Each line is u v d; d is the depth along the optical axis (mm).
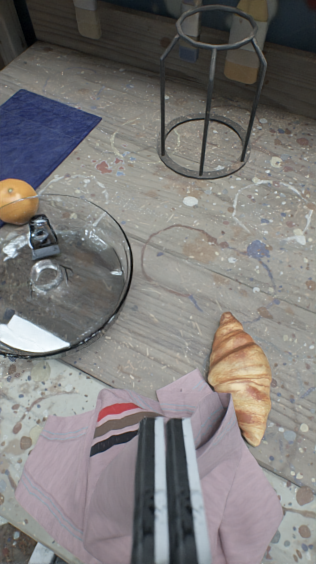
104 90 657
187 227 501
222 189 535
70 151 574
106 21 640
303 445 364
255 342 418
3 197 465
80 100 643
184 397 372
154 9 647
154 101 639
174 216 511
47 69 692
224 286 455
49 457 357
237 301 444
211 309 439
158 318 435
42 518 335
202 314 436
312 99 583
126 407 347
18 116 617
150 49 644
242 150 539
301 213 511
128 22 623
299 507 338
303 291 450
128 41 651
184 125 606
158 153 567
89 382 398
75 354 414
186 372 402
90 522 296
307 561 319
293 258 474
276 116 615
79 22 605
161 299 447
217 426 271
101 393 361
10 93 656
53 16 681
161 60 437
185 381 391
